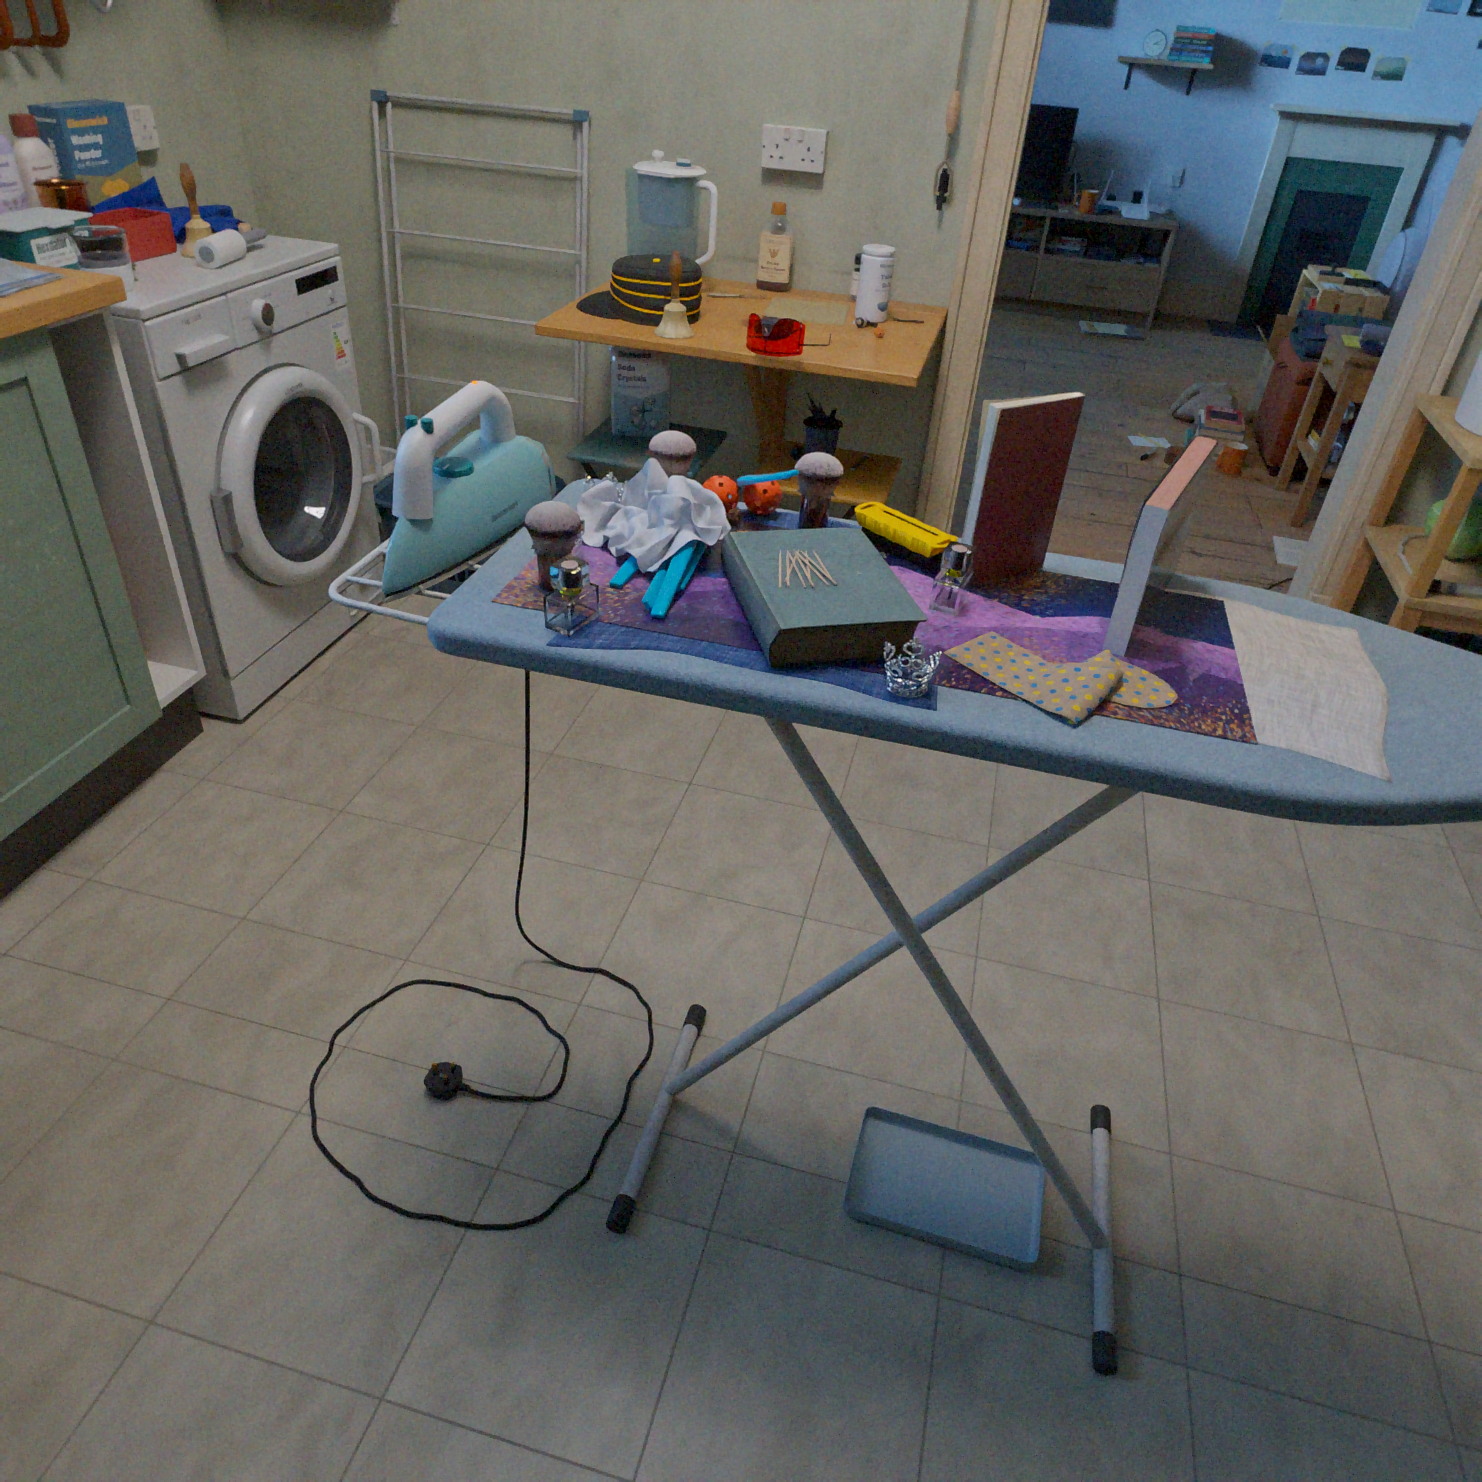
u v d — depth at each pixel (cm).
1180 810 223.8
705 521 105.3
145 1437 119.0
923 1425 124.8
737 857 203.4
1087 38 530.3
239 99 271.6
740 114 244.6
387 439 314.5
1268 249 558.2
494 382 296.0
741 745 233.2
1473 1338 137.0
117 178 221.7
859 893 197.4
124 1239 136.9
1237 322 580.2
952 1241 141.1
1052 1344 133.2
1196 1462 123.4
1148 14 519.1
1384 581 264.5
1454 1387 131.9
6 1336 126.6
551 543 96.5
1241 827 220.3
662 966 180.0
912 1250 142.1
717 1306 134.5
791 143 242.1
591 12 241.0
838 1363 129.9
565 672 92.8
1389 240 541.9
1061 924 194.0
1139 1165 154.6
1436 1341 136.4
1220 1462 123.5
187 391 193.2
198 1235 137.9
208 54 260.2
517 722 235.2
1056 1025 174.8
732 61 239.2
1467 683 96.9
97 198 218.2
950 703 88.9
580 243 265.9
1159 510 89.1
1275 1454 124.6
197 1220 139.5
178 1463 117.2
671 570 100.8
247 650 224.0
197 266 203.7
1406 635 103.8
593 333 220.4
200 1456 117.8
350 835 201.9
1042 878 203.8
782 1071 164.1
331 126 269.4
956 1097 162.2
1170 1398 128.9
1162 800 226.2
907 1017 174.2
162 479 197.3
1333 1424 127.6
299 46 260.9
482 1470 118.4
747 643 94.6
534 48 248.0
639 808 213.6
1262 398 412.2
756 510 116.1
